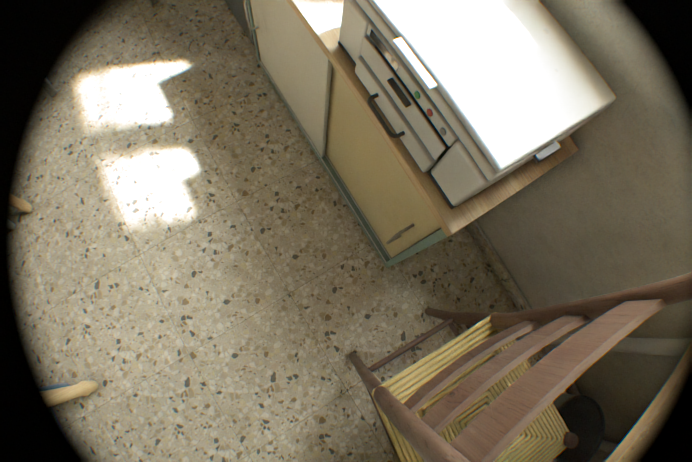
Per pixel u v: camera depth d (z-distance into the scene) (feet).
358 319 3.683
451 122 1.504
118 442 2.980
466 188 1.652
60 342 3.089
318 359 3.522
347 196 3.671
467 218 1.917
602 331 1.044
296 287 3.653
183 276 3.482
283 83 3.505
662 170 1.732
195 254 3.554
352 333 3.640
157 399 3.162
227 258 3.602
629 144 1.860
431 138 1.661
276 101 4.115
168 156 3.740
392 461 3.399
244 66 4.159
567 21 1.784
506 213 3.353
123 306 3.304
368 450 3.390
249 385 3.352
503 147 1.407
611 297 1.307
